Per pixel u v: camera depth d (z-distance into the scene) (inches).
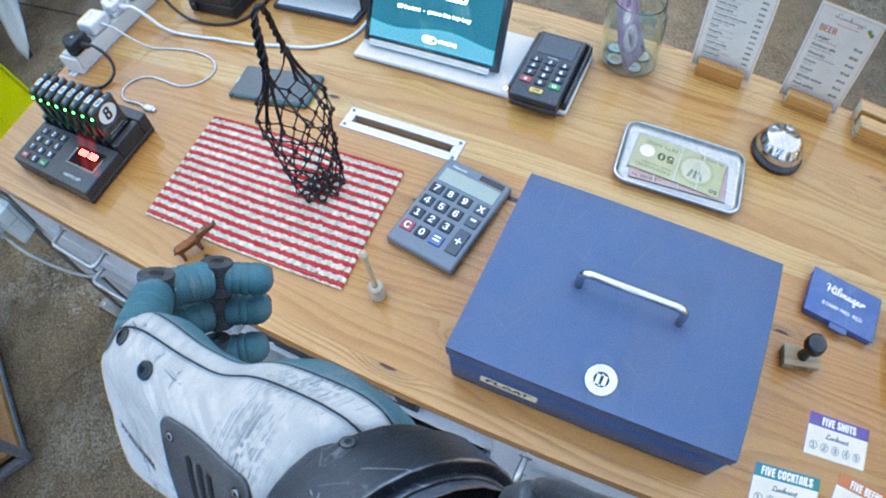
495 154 35.02
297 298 31.23
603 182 33.53
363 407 5.34
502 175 34.23
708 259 26.48
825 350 25.12
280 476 5.04
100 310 65.95
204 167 36.04
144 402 6.16
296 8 42.80
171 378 6.07
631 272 26.47
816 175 32.83
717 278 25.97
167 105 39.51
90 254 43.02
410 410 40.57
